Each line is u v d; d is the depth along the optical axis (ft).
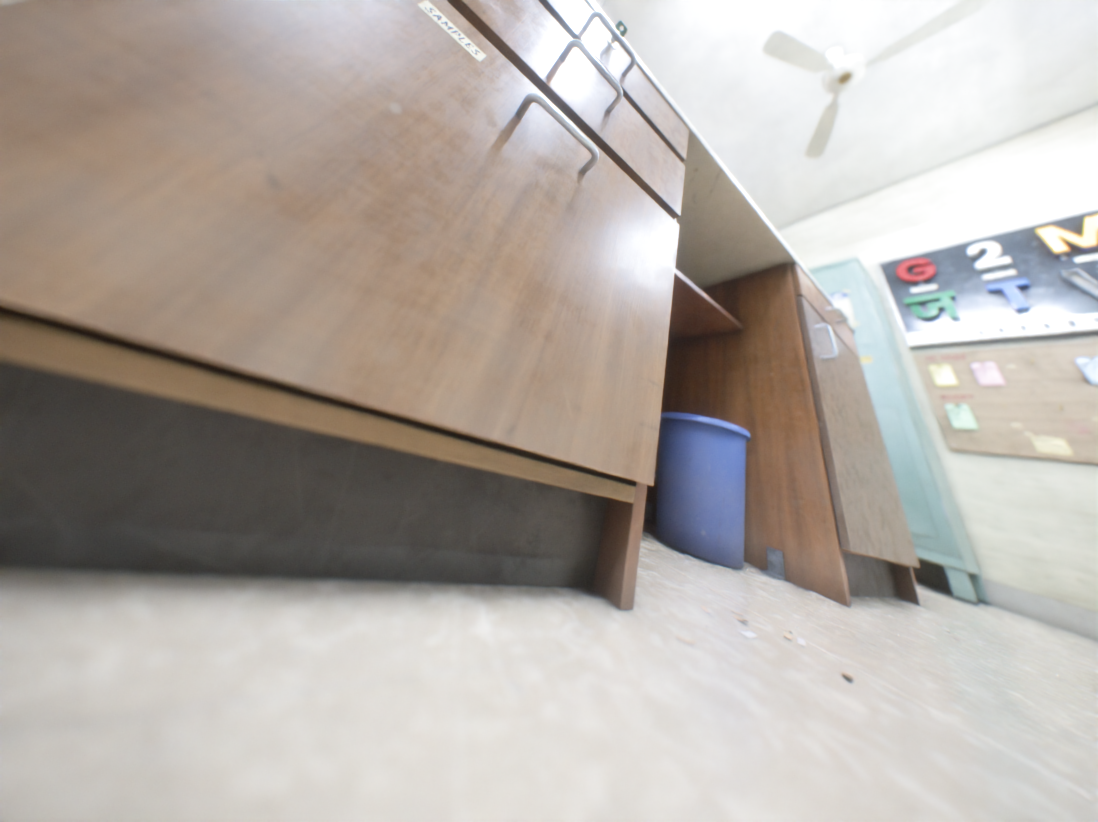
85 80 0.475
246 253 0.532
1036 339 5.495
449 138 0.873
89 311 0.416
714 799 0.385
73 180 0.440
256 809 0.260
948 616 2.384
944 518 4.354
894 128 7.725
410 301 0.677
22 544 0.428
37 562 0.431
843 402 2.637
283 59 0.661
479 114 0.973
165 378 0.474
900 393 5.375
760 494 2.268
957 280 6.661
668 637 0.763
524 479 0.894
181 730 0.299
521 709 0.434
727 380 2.950
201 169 0.528
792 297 2.876
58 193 0.428
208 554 0.520
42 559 0.433
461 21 1.049
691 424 2.193
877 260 8.184
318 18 0.737
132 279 0.446
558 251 1.013
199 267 0.492
